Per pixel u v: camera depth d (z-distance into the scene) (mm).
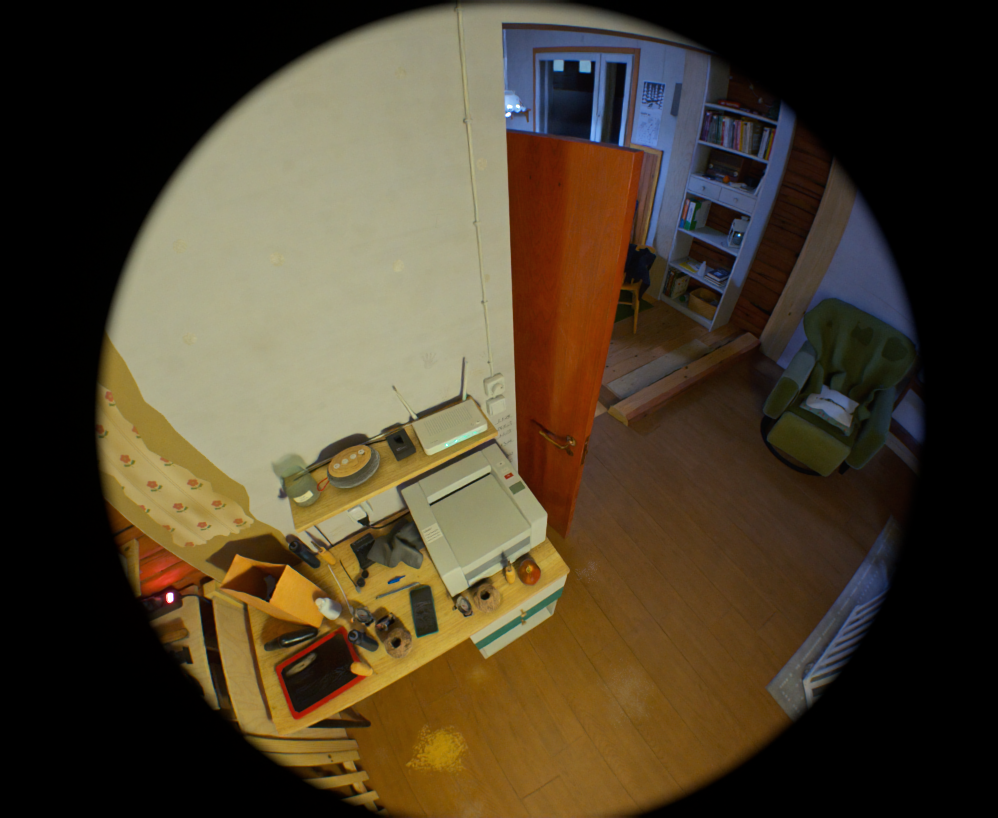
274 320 724
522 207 958
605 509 2153
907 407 2108
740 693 1471
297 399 871
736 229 2702
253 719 881
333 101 536
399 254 783
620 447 2453
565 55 3600
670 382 2716
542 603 1344
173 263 552
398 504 1370
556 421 1421
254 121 489
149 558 931
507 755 1382
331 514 924
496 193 807
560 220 891
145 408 666
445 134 669
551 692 1546
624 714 1468
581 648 1667
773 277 2821
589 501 2192
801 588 1764
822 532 1962
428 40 537
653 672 1575
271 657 1031
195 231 544
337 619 1118
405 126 623
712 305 3256
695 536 2013
